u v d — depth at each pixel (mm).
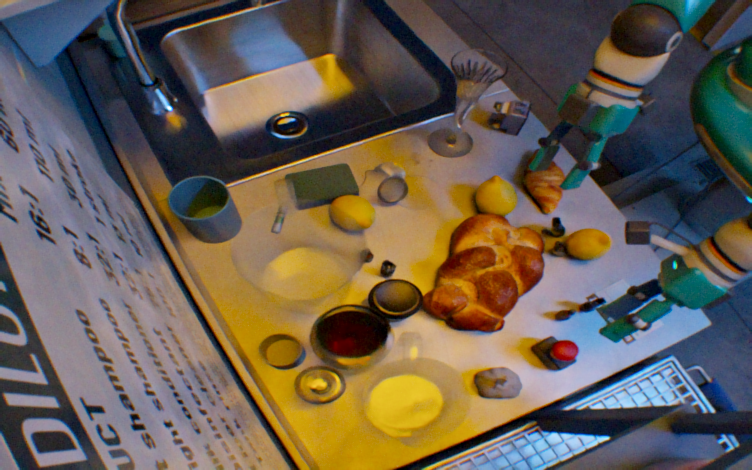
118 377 268
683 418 543
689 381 987
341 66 1352
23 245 248
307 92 1317
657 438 545
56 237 306
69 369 217
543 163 765
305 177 937
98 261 369
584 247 873
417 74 1110
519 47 2221
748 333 1773
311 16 1216
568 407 964
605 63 646
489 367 854
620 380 987
